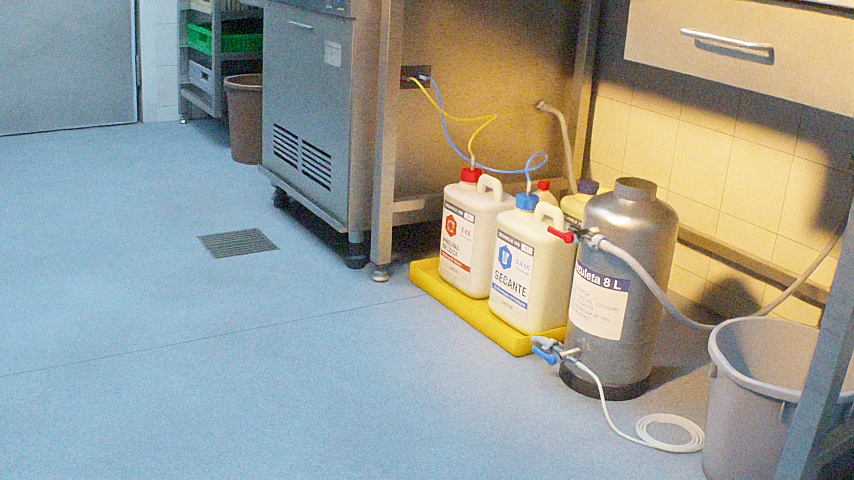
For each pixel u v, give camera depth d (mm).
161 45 3443
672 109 2022
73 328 1668
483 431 1436
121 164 2880
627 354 1527
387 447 1369
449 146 2100
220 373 1554
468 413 1490
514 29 2084
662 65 1134
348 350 1688
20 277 1886
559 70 2218
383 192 1947
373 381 1576
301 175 2229
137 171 2807
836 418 1168
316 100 2073
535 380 1623
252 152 2950
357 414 1460
